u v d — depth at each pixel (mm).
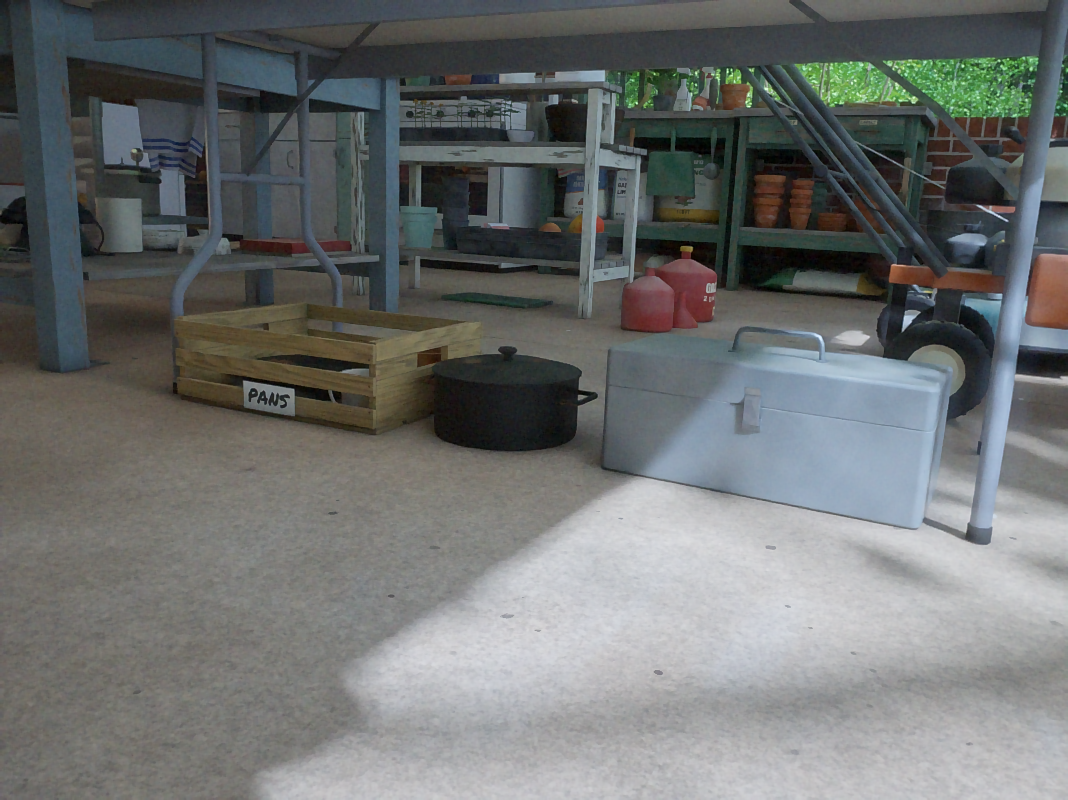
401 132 3492
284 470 1287
